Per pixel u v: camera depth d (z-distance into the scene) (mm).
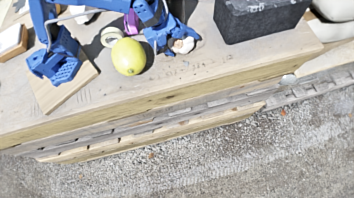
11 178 1110
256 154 1052
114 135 710
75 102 414
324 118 1081
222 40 441
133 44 378
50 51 379
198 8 486
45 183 1085
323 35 570
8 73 471
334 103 1109
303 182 964
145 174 1065
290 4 349
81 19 477
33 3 242
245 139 1089
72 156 840
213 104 663
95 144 792
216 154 1072
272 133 1086
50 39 309
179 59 432
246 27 385
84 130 585
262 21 379
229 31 392
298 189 954
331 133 1045
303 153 1024
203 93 517
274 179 989
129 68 370
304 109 1122
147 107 508
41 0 242
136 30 455
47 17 282
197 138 1116
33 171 1120
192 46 408
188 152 1090
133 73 386
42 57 365
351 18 487
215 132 1121
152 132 778
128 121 614
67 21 519
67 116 411
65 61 443
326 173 966
